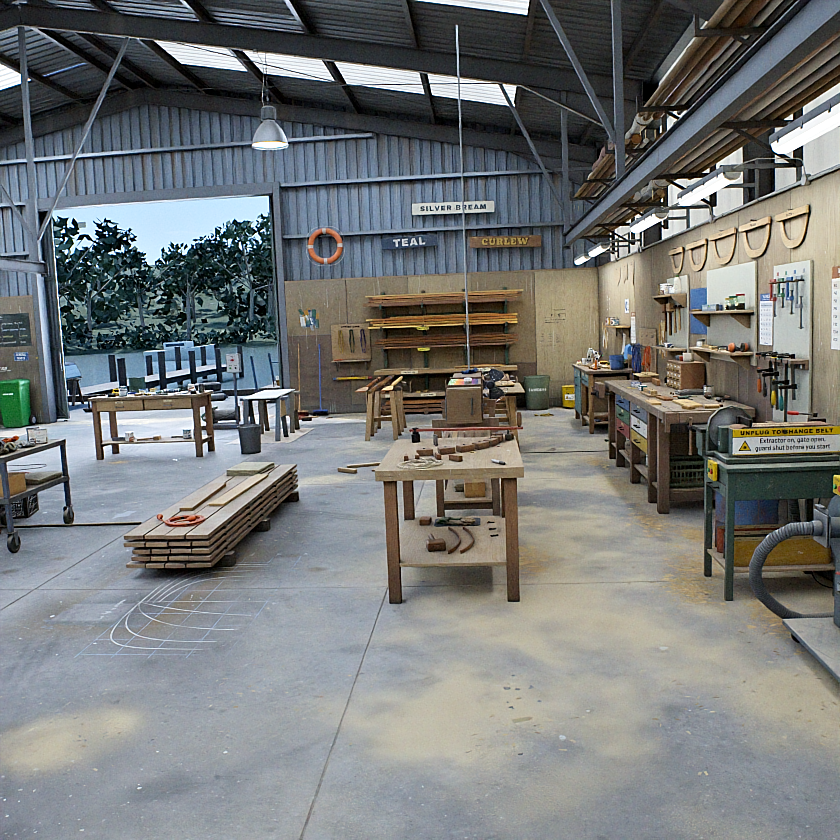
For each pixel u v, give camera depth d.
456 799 2.756
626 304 11.466
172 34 10.238
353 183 14.446
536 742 3.111
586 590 4.820
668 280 8.766
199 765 3.032
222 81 13.756
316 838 2.567
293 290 14.565
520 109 12.762
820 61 3.924
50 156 14.647
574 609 4.517
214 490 6.540
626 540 5.838
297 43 10.143
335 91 13.367
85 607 4.855
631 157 9.482
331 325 14.578
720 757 2.930
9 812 2.740
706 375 7.471
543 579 5.059
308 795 2.813
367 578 5.228
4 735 3.292
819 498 4.625
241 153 14.538
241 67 12.679
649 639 4.048
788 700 3.329
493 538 5.166
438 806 2.719
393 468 4.660
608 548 5.661
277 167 14.528
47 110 14.644
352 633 4.306
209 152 14.578
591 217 7.938
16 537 6.148
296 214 14.615
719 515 5.451
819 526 3.714
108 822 2.677
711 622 4.226
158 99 14.378
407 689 3.618
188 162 14.628
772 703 3.313
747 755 2.931
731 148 6.158
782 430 4.481
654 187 8.480
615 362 10.960
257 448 10.590
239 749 3.143
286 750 3.126
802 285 5.071
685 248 8.065
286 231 14.666
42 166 14.832
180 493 8.184
